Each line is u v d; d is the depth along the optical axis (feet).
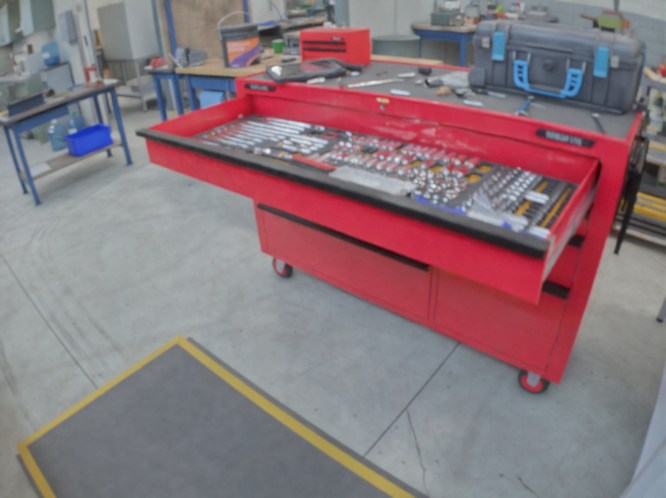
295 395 5.549
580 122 3.708
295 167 3.495
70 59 15.376
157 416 5.259
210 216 9.817
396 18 15.157
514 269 2.630
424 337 6.304
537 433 4.789
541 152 3.809
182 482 4.476
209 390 5.620
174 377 5.821
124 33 17.190
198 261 8.294
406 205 2.852
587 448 4.511
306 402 5.447
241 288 7.517
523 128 3.760
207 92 10.493
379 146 4.655
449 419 5.094
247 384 5.728
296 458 4.739
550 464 4.419
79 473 4.481
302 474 4.564
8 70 21.257
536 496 4.119
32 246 9.212
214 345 6.376
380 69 5.930
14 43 20.405
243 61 9.177
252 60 9.264
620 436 4.560
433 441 4.855
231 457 4.763
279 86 5.448
